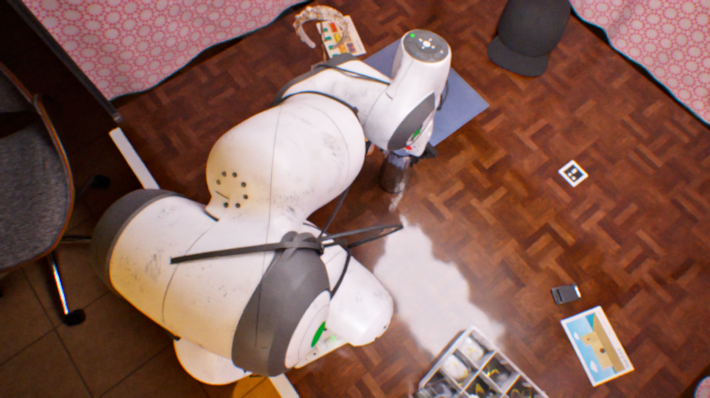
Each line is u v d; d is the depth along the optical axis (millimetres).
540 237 1083
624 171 1158
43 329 1667
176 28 1128
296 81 530
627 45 1274
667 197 1134
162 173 1114
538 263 1058
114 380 1610
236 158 348
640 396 955
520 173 1146
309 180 373
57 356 1633
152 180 1109
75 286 1730
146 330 1677
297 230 385
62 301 1604
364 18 1322
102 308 1702
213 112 1185
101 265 355
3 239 1257
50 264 1616
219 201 362
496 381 957
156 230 346
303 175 366
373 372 956
